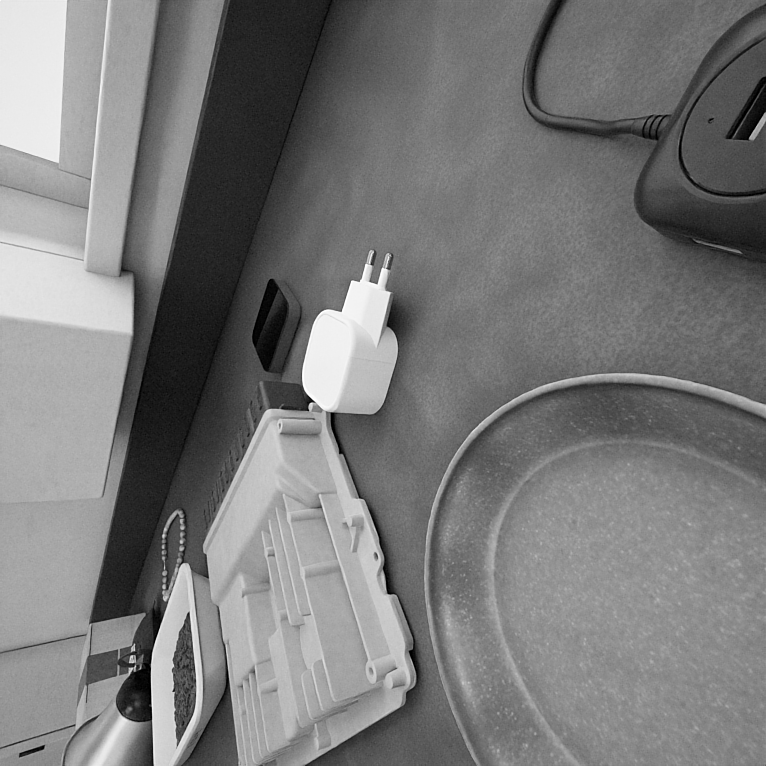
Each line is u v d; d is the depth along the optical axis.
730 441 0.108
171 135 0.416
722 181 0.105
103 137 0.380
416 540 0.217
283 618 0.257
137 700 0.571
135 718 0.567
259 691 0.277
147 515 0.815
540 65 0.181
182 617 0.538
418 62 0.256
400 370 0.242
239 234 0.490
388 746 0.220
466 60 0.220
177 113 0.405
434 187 0.232
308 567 0.239
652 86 0.142
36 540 0.778
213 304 0.542
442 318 0.217
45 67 0.448
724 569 0.112
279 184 0.441
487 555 0.172
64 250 0.462
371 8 0.311
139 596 0.954
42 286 0.410
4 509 0.693
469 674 0.161
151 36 0.345
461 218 0.212
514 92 0.192
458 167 0.218
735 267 0.119
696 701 0.114
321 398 0.251
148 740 0.588
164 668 0.578
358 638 0.226
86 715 0.731
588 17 0.165
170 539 0.730
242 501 0.319
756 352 0.114
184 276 0.501
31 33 0.427
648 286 0.138
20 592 0.878
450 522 0.174
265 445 0.291
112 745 0.562
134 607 1.000
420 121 0.248
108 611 1.038
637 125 0.135
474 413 0.193
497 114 0.199
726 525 0.112
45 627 1.022
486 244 0.197
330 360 0.246
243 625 0.308
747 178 0.101
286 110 0.419
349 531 0.254
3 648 1.019
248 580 0.324
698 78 0.113
